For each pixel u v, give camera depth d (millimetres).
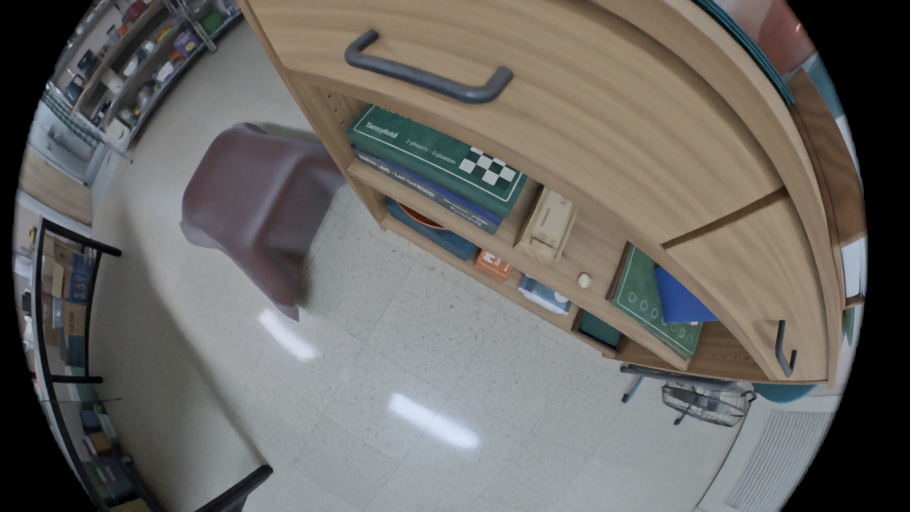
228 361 747
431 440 701
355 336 779
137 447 536
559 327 708
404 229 773
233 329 776
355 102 380
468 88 116
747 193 72
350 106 376
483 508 628
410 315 794
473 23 103
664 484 574
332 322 788
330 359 761
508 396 732
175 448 607
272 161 696
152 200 924
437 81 118
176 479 540
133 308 776
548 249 378
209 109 1052
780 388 112
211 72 1166
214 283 815
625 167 132
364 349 770
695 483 530
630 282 401
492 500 637
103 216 936
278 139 688
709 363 314
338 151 419
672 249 158
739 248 100
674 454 615
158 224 885
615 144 123
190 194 647
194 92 1126
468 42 116
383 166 434
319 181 759
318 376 747
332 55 175
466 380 747
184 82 1192
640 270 406
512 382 743
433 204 454
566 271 426
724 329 313
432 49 133
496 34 103
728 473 419
